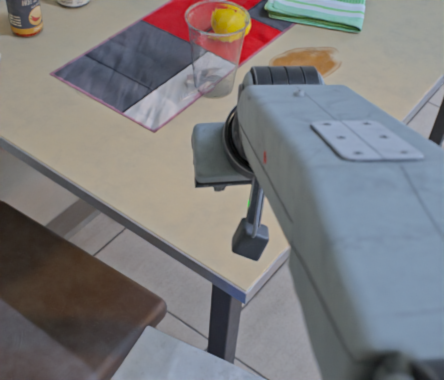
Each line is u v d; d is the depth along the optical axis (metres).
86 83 1.061
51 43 1.133
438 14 1.262
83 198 0.920
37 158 0.943
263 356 1.589
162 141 0.979
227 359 1.075
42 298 1.118
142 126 1.000
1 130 0.978
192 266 0.845
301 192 0.235
